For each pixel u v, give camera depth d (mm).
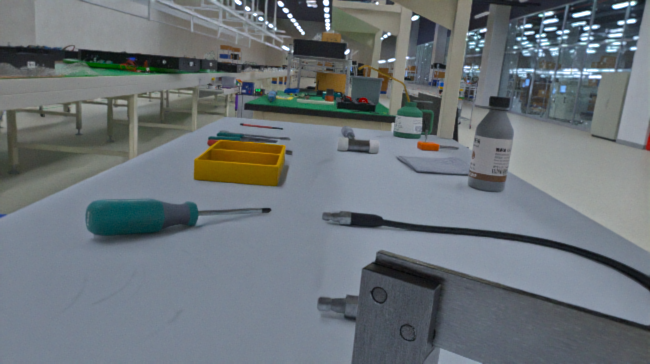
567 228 634
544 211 711
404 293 183
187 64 4246
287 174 802
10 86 2096
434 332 187
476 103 20325
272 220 559
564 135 10982
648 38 9528
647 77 9462
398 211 642
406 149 1195
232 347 304
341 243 504
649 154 8772
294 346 311
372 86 2464
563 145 8943
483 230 566
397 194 734
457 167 969
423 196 736
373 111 2000
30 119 6372
